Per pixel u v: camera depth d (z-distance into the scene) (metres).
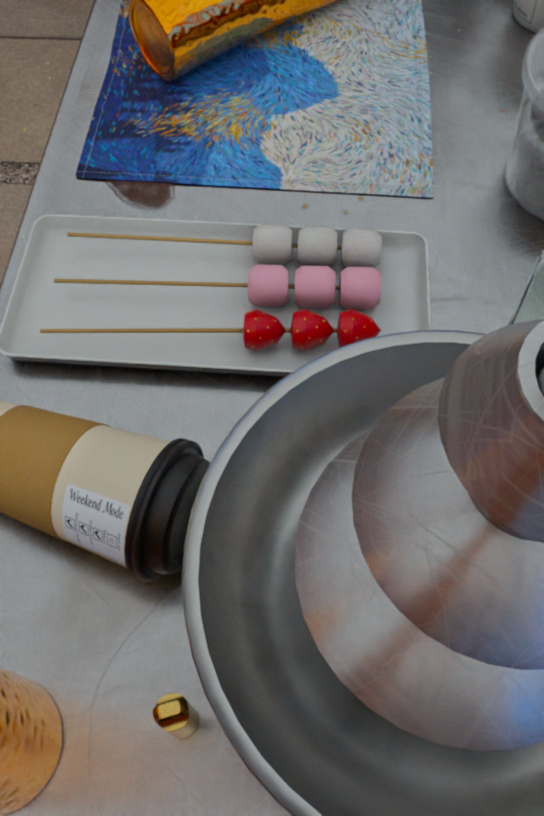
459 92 0.650
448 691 0.274
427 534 0.232
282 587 0.356
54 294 0.543
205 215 0.582
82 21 2.104
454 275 0.550
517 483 0.183
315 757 0.315
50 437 0.409
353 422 0.393
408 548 0.235
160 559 0.390
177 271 0.552
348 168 0.603
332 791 0.301
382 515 0.244
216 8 0.614
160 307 0.536
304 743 0.318
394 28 0.693
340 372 0.370
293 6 0.656
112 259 0.559
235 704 0.295
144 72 0.665
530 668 0.228
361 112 0.636
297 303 0.522
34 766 0.360
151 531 0.383
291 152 0.613
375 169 0.602
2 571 0.444
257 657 0.336
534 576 0.222
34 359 0.506
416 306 0.532
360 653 0.285
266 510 0.370
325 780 0.308
